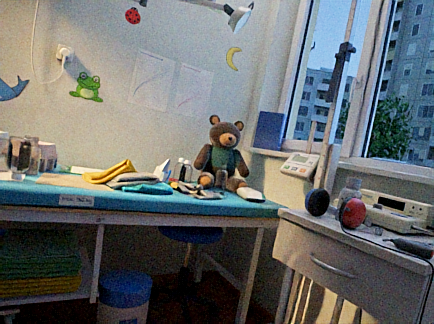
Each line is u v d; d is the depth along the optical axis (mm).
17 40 1153
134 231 1642
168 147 1678
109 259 1579
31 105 1231
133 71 1477
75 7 1259
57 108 1298
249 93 1951
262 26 1909
